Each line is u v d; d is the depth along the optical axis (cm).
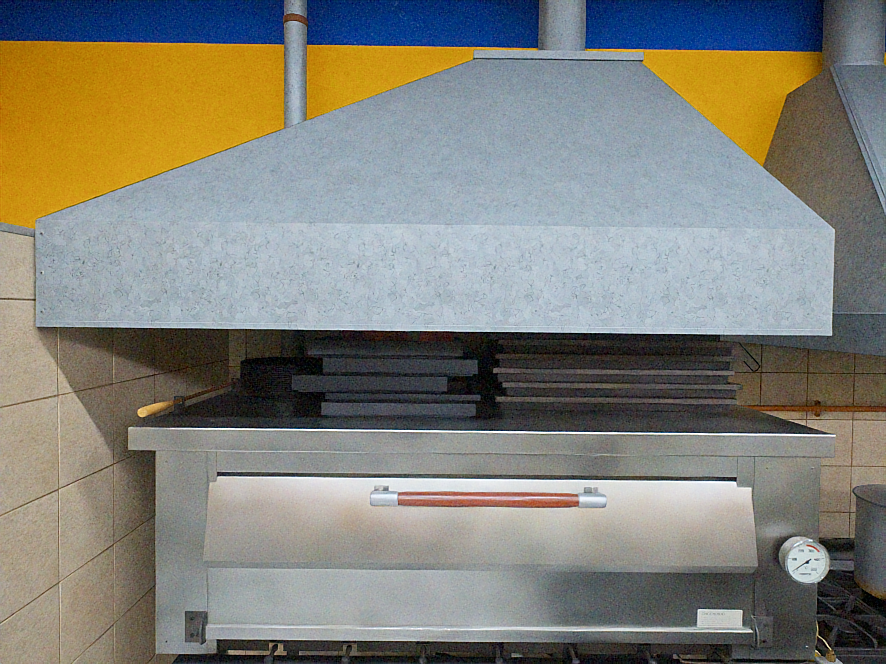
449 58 233.3
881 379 237.2
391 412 143.3
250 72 233.1
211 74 233.1
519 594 131.3
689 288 122.8
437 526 130.2
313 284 122.4
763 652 133.2
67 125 233.4
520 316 122.8
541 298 122.7
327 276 122.4
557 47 200.3
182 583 132.2
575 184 132.4
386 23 232.8
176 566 132.1
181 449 129.3
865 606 183.4
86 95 233.1
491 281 122.6
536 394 158.3
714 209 126.7
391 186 131.1
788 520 132.3
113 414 153.6
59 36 232.4
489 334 157.7
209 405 159.9
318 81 233.3
